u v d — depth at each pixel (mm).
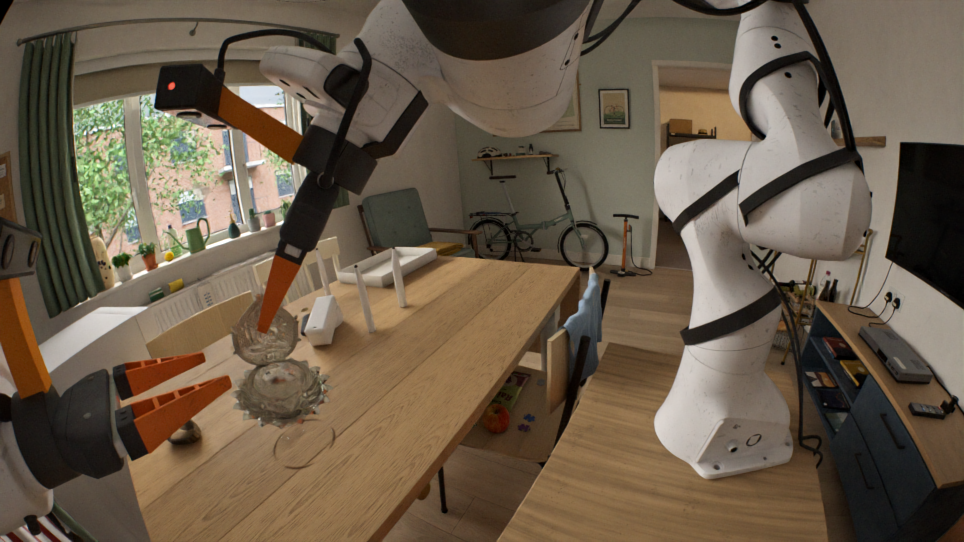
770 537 214
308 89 137
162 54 833
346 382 546
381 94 175
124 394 125
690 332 336
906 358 577
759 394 303
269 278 193
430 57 189
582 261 3493
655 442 389
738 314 276
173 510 231
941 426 317
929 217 519
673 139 5173
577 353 572
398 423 452
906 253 683
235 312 836
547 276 1000
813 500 230
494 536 889
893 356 614
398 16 167
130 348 556
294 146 187
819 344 1152
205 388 142
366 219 2399
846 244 174
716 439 319
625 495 320
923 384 483
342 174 197
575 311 1132
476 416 485
